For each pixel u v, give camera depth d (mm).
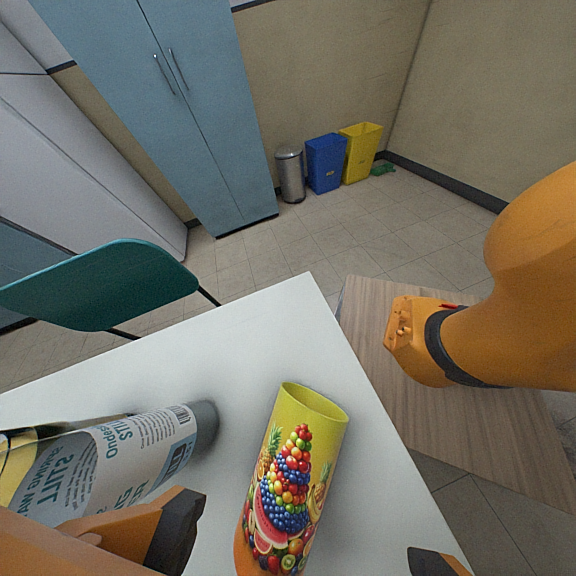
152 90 750
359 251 1225
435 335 241
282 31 974
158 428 128
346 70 1216
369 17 1037
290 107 1290
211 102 851
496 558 465
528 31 790
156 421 132
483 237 1098
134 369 256
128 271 338
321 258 1253
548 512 490
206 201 1267
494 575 450
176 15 620
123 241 295
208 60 737
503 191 1108
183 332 278
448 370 228
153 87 744
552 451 236
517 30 817
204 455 182
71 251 1111
